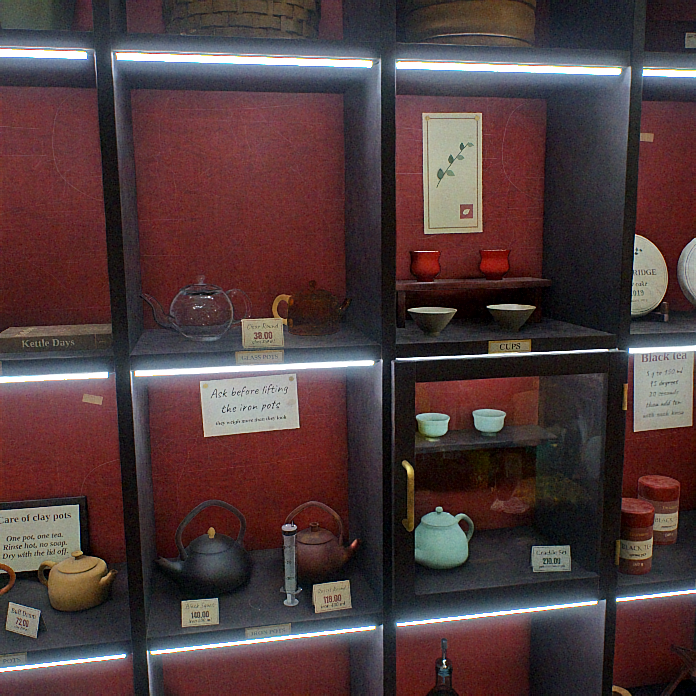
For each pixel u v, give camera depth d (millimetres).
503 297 1402
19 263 1231
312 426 1370
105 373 1024
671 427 1511
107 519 1325
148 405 1307
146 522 1173
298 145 1287
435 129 1327
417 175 1335
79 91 1208
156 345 1104
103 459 1307
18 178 1211
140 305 1234
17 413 1267
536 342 1134
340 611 1159
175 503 1344
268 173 1285
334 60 1018
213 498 1356
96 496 1315
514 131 1356
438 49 1038
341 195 1315
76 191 1231
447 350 1109
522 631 1522
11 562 1275
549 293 1382
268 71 1099
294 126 1281
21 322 1246
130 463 1044
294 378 1349
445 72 1120
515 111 1351
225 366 1054
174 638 1098
